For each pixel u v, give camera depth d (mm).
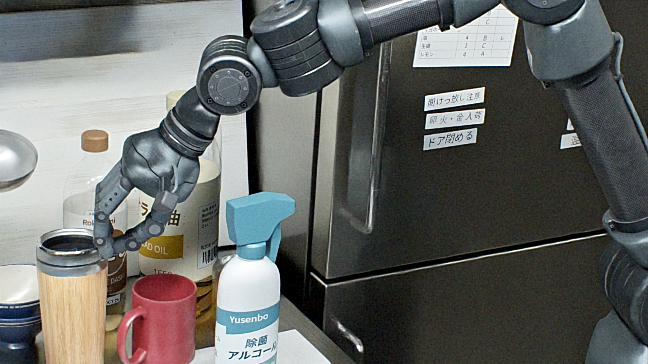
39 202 1724
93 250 1464
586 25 1373
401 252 1808
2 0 1700
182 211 1599
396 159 1743
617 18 1848
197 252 1629
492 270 1909
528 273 1948
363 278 1793
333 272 1761
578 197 1942
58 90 1744
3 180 1481
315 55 1343
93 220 1575
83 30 1745
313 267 1790
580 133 1462
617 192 1485
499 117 1806
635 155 1464
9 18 1693
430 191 1793
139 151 1403
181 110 1380
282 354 1623
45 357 1578
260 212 1433
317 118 1726
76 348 1496
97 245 1434
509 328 1972
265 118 1864
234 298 1449
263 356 1493
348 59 1353
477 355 1959
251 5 1858
